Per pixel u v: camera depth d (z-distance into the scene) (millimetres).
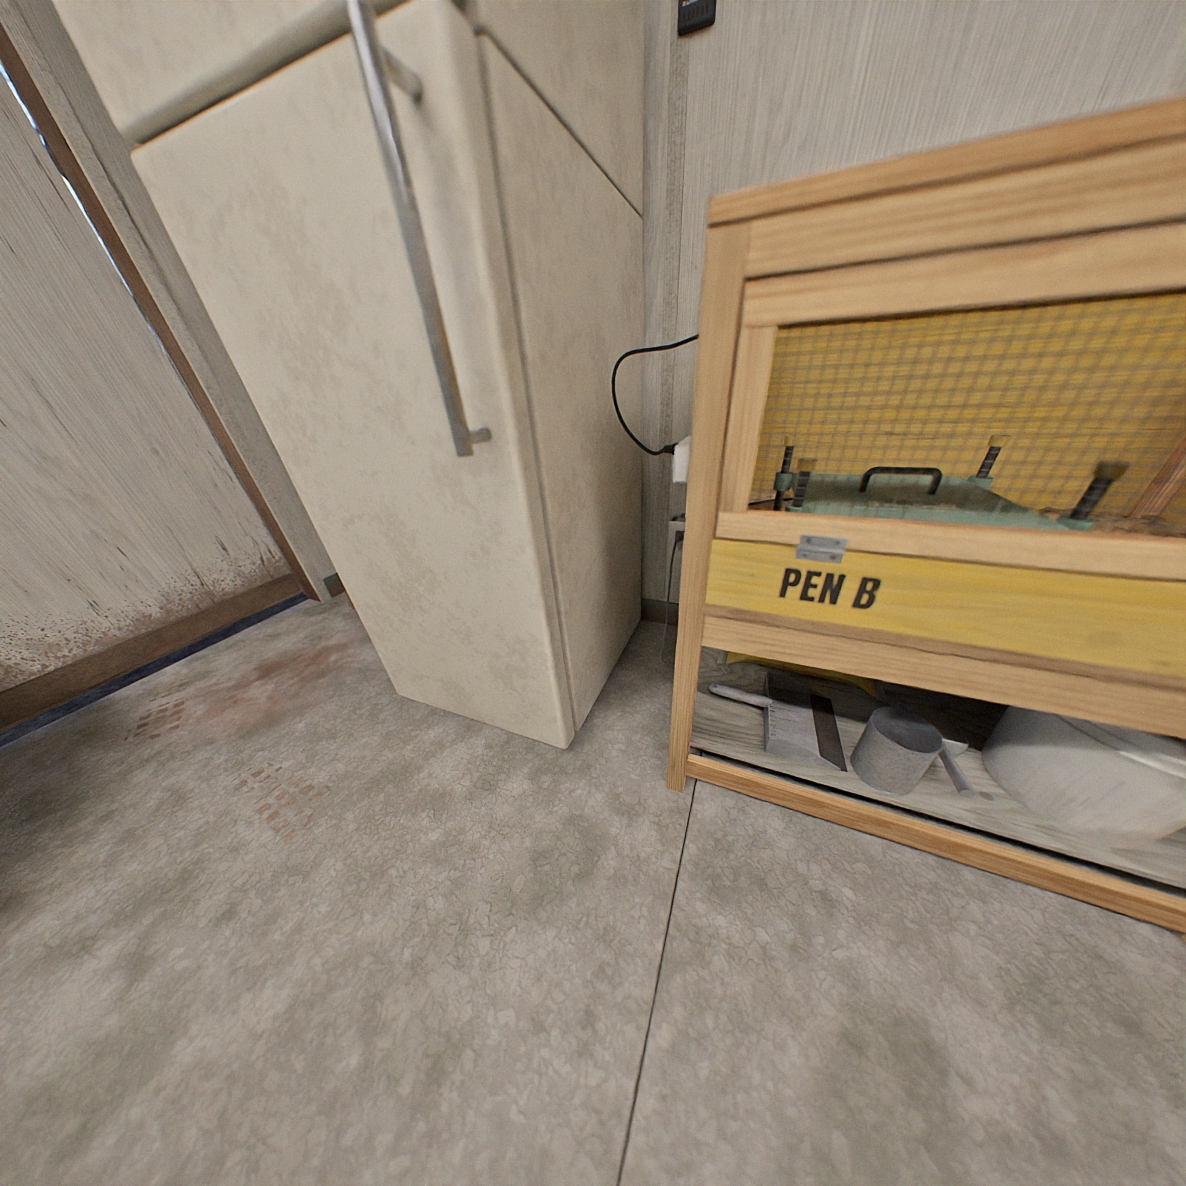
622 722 957
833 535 417
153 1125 452
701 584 511
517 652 719
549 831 731
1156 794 488
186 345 1105
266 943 599
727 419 408
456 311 428
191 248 518
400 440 556
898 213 283
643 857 683
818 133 655
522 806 777
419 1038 504
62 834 768
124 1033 520
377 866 690
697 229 776
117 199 954
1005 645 410
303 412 600
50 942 613
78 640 1069
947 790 643
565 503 644
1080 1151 411
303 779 855
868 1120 433
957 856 598
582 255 567
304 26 347
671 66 674
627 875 660
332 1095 466
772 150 684
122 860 719
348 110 366
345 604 1566
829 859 667
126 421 1087
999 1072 459
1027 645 402
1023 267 275
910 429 798
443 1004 531
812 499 598
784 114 658
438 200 377
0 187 863
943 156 263
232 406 1226
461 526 601
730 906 614
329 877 678
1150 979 522
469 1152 427
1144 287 260
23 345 920
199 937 610
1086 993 513
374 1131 442
